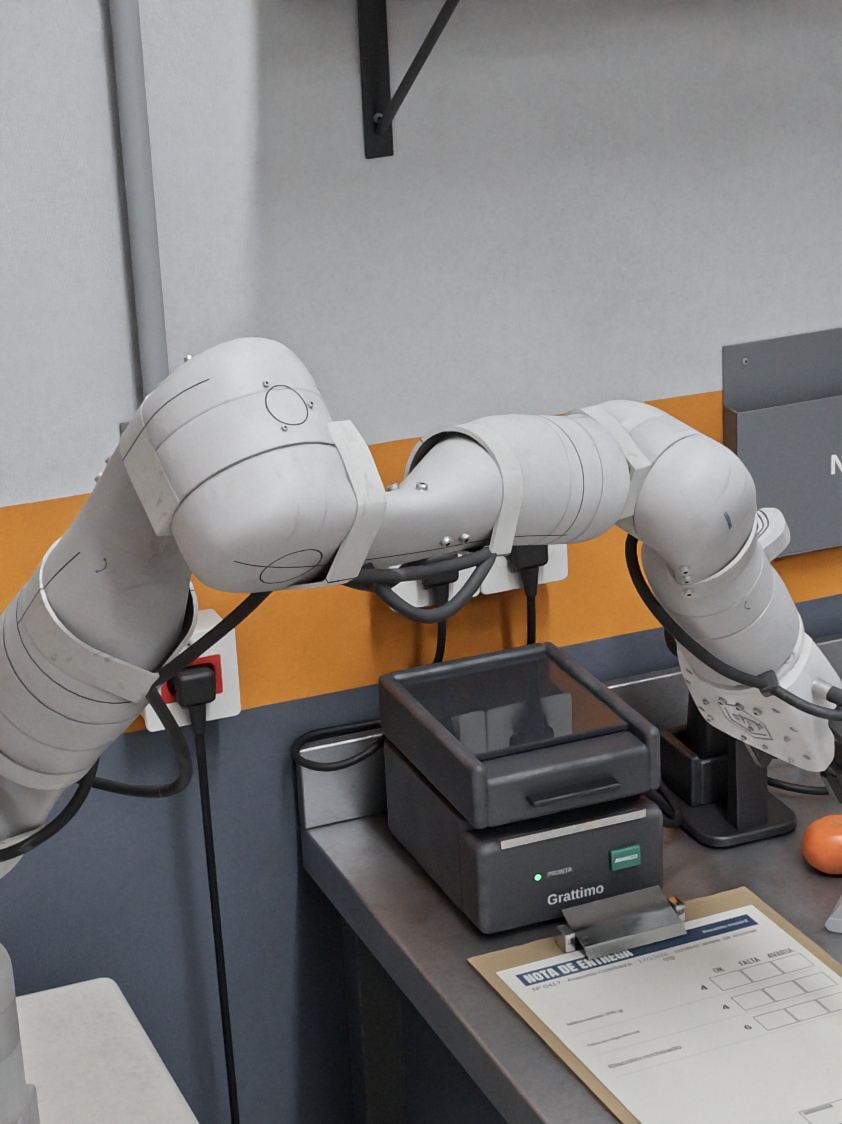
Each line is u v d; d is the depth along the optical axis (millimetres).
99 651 1332
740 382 2124
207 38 1871
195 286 1927
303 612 2045
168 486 1228
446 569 1310
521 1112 1714
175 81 1872
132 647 1347
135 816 2046
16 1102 1596
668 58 2011
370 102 1928
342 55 1913
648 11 1993
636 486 1438
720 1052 1736
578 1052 1744
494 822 1872
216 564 1214
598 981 1831
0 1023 1570
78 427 1927
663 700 2174
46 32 1826
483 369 2036
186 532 1221
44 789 1447
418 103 1947
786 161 2078
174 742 1395
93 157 1867
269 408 1219
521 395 2056
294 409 1225
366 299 1981
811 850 1962
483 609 2104
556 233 2023
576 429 1391
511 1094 1726
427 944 1901
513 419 1369
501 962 1864
